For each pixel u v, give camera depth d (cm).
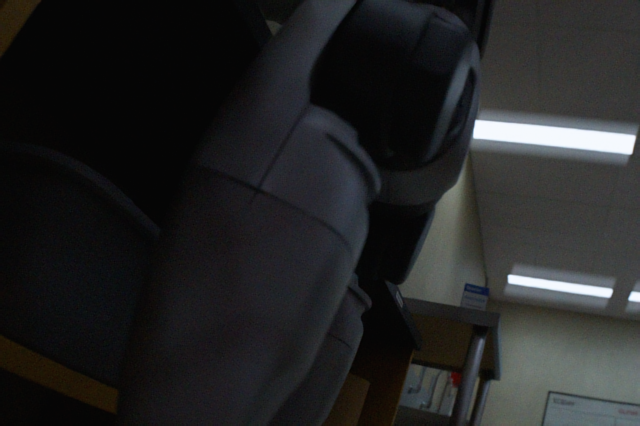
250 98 30.8
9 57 71.0
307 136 29.2
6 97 74.9
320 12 33.0
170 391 25.1
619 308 541.4
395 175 43.2
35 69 71.6
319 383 46.8
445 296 387.5
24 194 42.2
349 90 32.4
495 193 437.8
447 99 32.1
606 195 384.4
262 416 27.4
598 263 475.2
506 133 370.0
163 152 81.0
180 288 27.2
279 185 28.3
